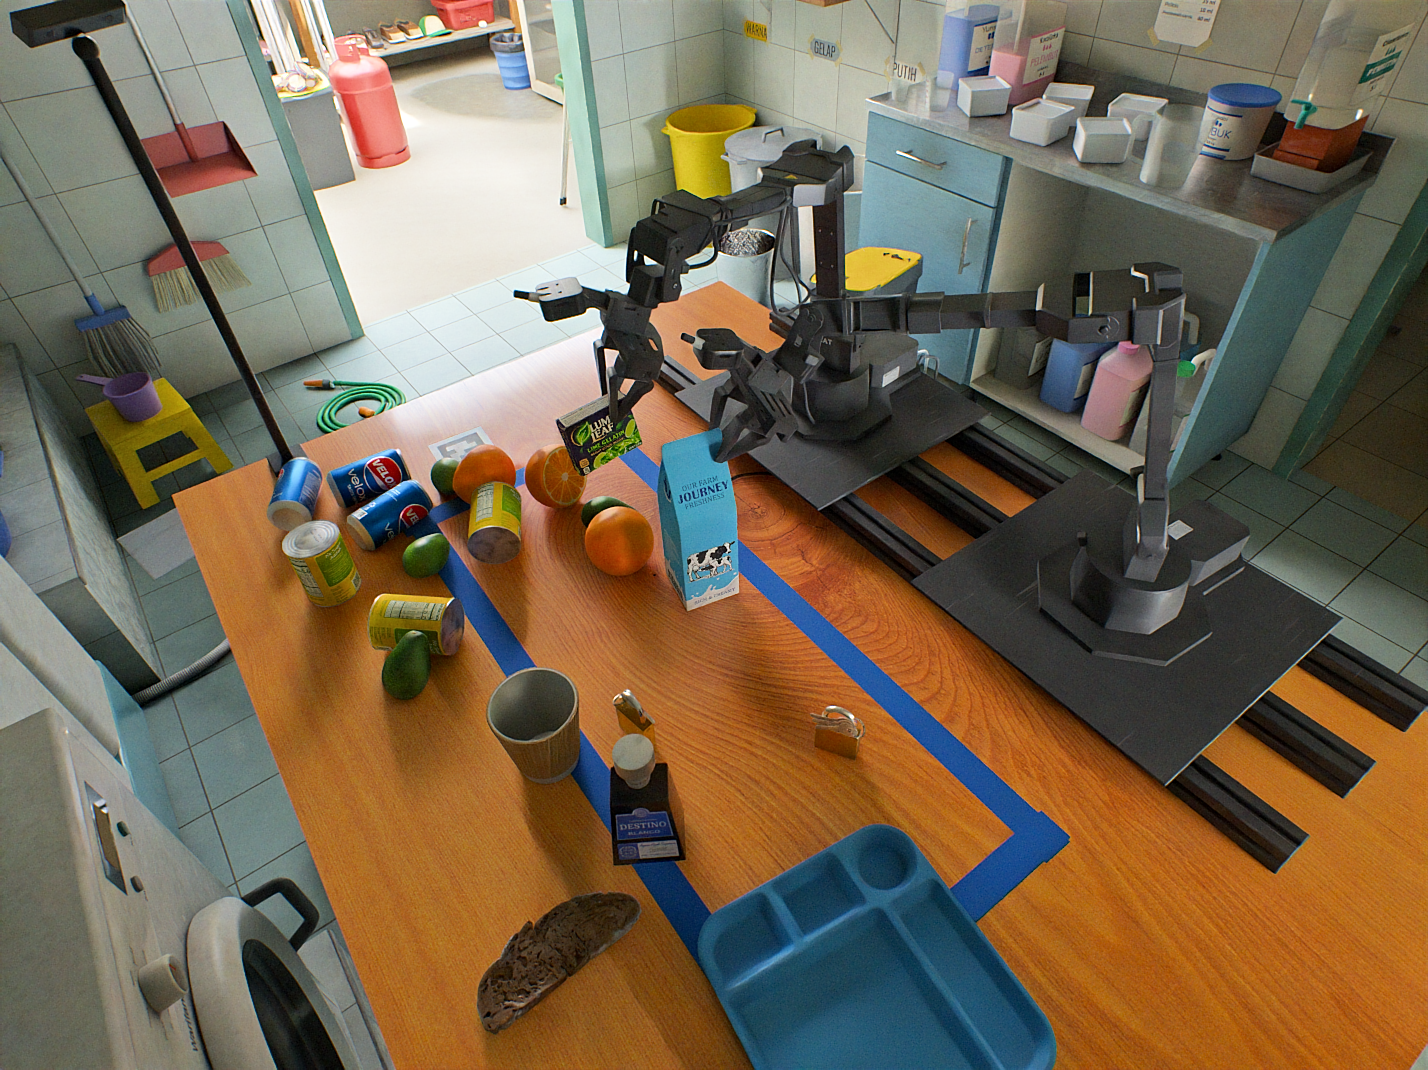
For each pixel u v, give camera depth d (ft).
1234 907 2.830
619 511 3.975
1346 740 3.263
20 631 4.928
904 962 2.731
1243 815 2.923
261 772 6.265
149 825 3.092
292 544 3.835
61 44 7.700
